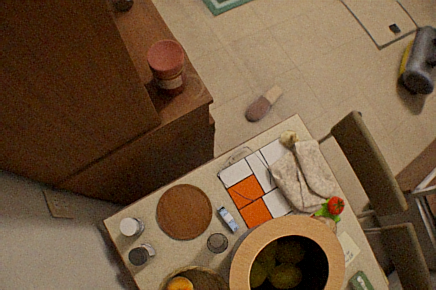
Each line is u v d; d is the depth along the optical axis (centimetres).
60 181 71.3
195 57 182.7
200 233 87.9
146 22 81.6
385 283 83.9
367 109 175.7
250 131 172.4
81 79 41.3
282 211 89.9
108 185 98.0
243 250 58.4
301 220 59.4
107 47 38.3
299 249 78.4
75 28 31.3
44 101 40.1
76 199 87.9
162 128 75.7
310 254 77.7
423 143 170.9
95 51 37.6
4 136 40.4
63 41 32.0
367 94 178.0
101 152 70.3
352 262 86.1
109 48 38.8
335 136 101.0
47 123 45.7
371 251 86.7
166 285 84.6
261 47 184.4
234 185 91.7
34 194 61.6
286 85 178.6
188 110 75.5
